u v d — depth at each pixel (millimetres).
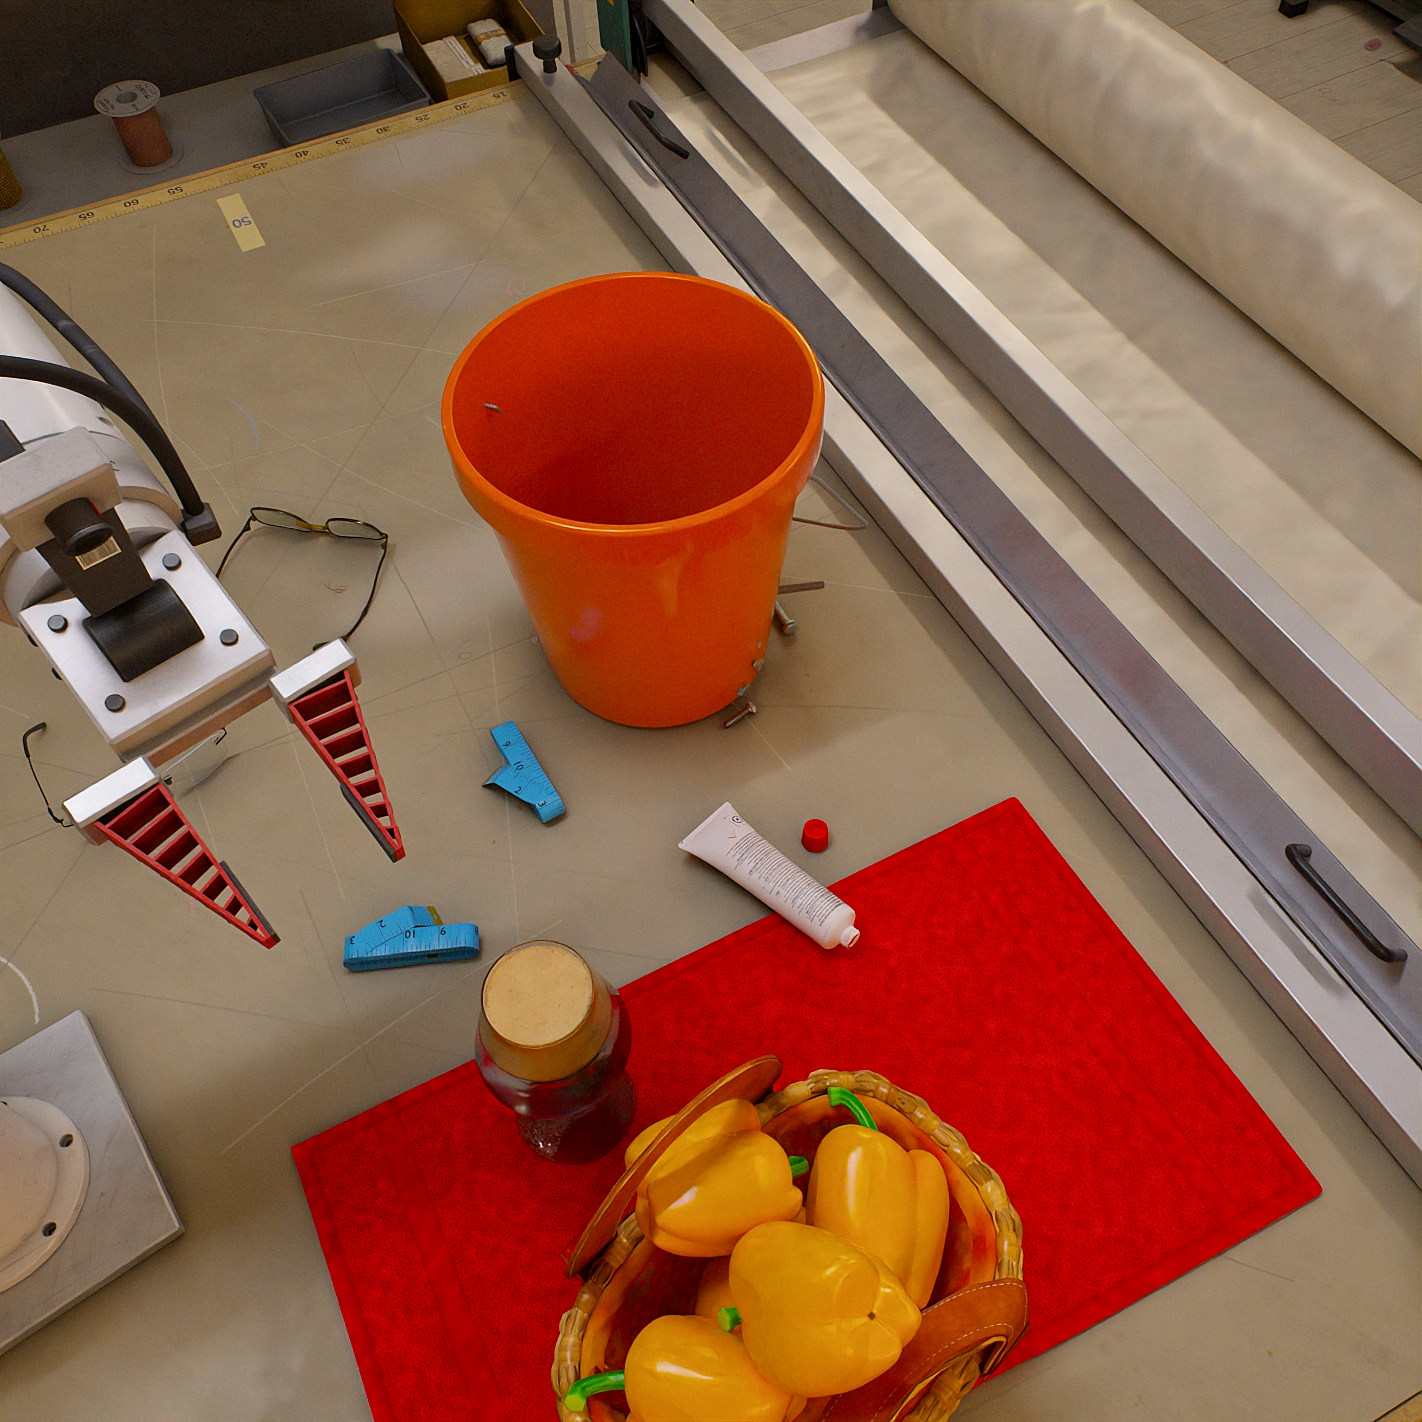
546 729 1071
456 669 1110
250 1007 942
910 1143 782
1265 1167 851
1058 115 1402
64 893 1001
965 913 959
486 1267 832
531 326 962
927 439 1198
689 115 1572
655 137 1437
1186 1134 864
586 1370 710
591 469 1080
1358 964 910
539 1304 818
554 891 986
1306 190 1199
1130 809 977
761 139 1506
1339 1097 880
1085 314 1346
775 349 948
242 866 1008
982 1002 920
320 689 477
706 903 976
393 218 1476
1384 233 1154
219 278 1424
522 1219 848
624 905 978
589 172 1514
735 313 960
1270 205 1213
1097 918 954
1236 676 1077
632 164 1462
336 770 463
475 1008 935
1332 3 3342
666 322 990
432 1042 922
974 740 1051
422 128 1576
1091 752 1001
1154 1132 865
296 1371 807
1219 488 1200
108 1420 796
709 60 1428
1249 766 972
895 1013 918
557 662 1034
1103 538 1168
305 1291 832
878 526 1187
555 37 1552
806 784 1032
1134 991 921
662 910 974
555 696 1090
